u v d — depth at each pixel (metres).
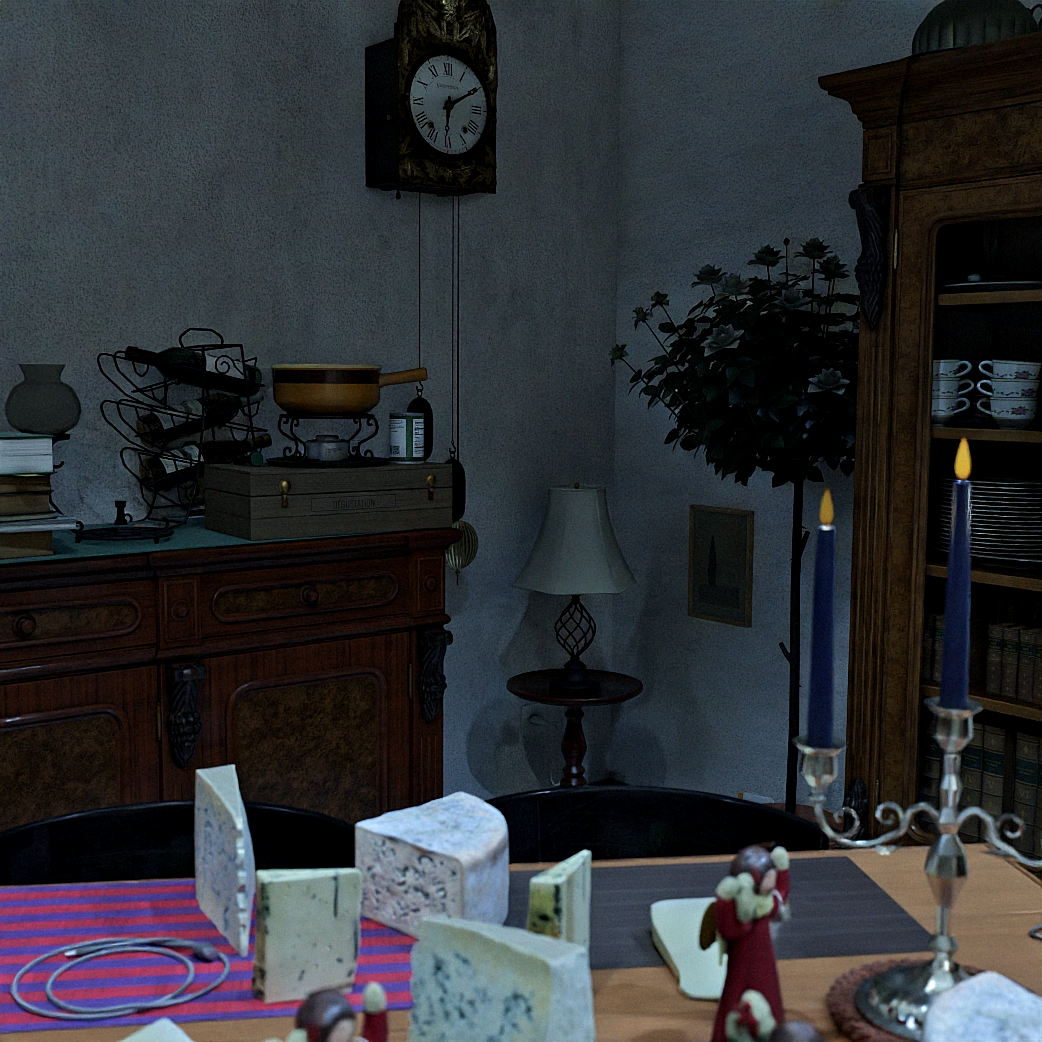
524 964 0.908
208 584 2.647
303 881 1.115
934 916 1.310
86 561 2.462
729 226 3.551
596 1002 1.125
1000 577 2.519
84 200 2.939
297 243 3.265
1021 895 1.365
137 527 2.777
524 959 0.909
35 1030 1.069
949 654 1.056
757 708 3.568
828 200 3.291
